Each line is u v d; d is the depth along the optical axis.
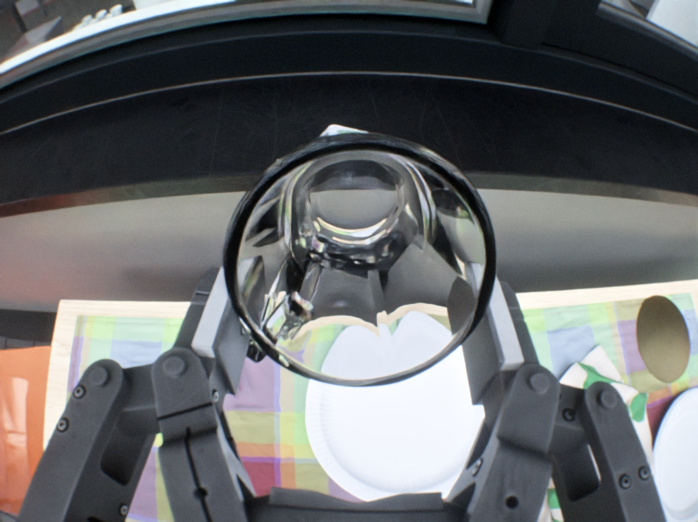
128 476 0.069
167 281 0.571
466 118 0.315
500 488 0.051
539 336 0.414
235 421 0.369
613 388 0.070
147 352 0.397
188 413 0.065
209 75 0.329
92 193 0.283
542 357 0.403
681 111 0.334
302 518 0.053
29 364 0.621
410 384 0.390
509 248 0.504
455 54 0.318
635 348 0.404
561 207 0.406
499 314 0.090
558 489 0.072
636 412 0.362
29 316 0.780
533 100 0.336
